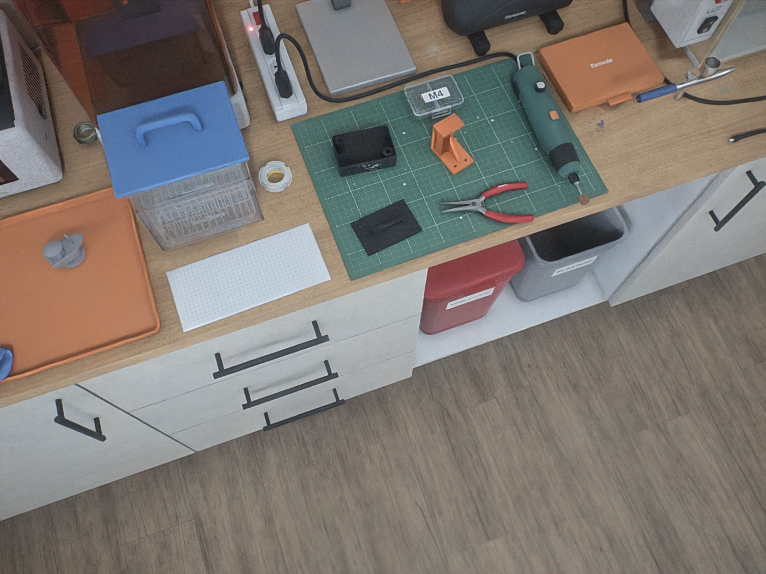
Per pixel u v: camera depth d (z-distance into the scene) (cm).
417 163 102.5
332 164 102.4
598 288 170.7
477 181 101.3
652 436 166.0
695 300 180.0
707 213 126.8
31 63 102.3
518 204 99.7
